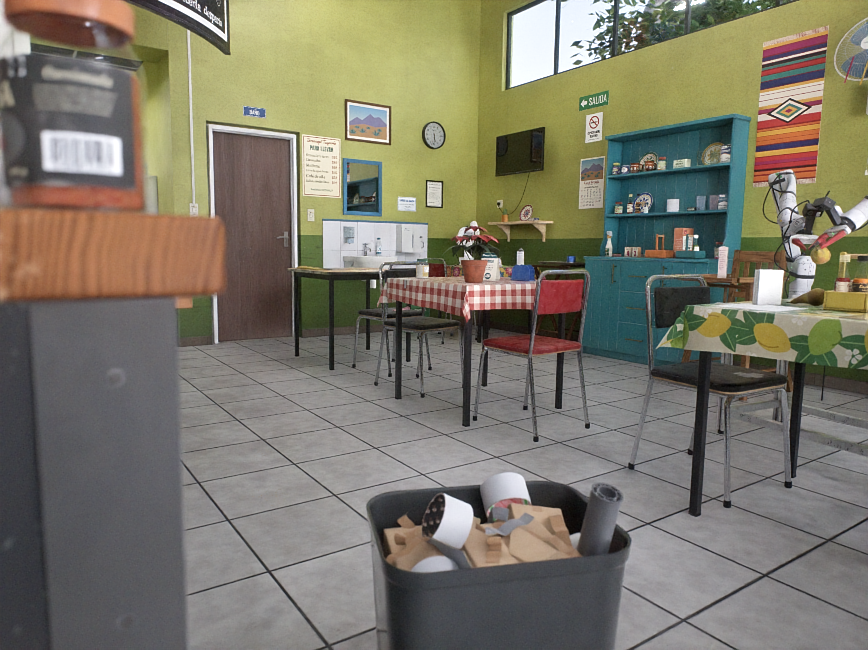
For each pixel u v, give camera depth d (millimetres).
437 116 6973
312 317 6371
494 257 3578
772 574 1798
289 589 1685
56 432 306
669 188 5233
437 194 7082
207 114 5584
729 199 4617
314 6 6037
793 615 1596
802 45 4322
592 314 5475
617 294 5238
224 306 5935
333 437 3033
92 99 329
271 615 1565
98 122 332
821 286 4310
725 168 4818
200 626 1516
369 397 3852
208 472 2544
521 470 2616
